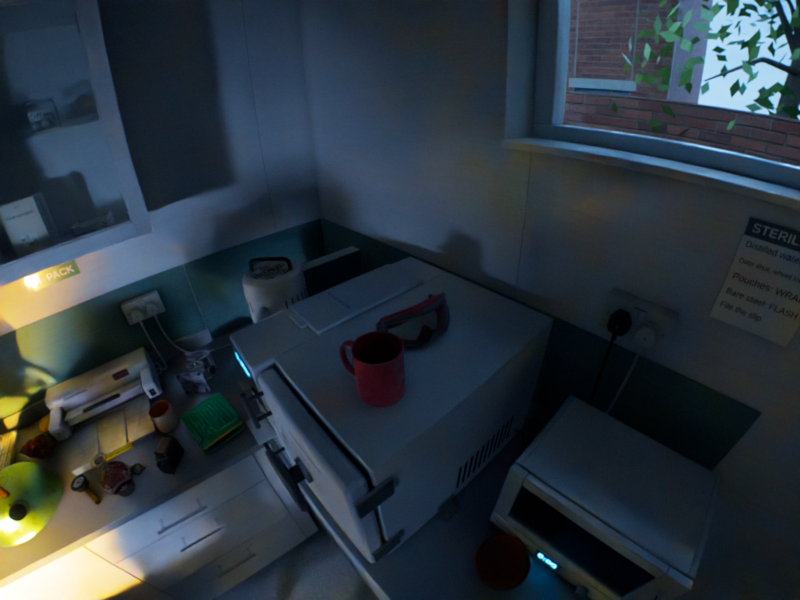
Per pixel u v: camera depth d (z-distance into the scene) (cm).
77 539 58.5
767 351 43.4
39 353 86.9
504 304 77.3
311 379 58.8
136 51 79.1
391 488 47.3
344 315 74.8
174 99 93.2
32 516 57.2
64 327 91.4
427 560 62.4
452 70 73.3
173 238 110.7
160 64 85.6
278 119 120.8
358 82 99.5
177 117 96.3
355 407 53.1
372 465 43.7
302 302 80.2
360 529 48.6
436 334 68.9
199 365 108.4
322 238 155.7
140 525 72.4
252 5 95.5
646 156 57.3
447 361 61.8
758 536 49.3
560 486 51.0
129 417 92.0
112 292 100.6
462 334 68.5
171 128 96.4
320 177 139.9
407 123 91.4
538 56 67.9
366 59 92.6
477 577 58.3
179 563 85.8
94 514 65.2
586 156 57.5
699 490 44.9
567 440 59.1
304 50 114.3
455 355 63.1
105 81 58.5
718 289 48.0
